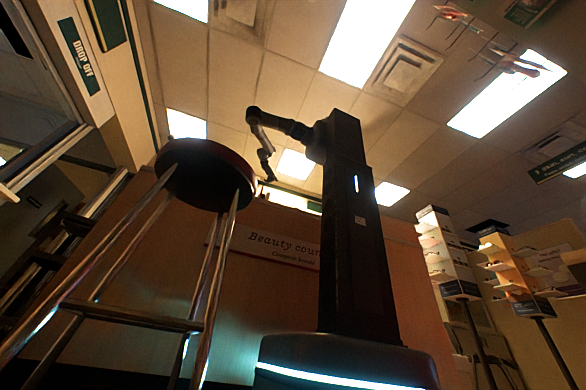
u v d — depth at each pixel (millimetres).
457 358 1232
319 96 2701
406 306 1160
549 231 3061
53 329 699
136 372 720
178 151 584
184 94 2897
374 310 608
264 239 1113
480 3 539
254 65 2502
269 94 2758
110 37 1995
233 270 982
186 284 891
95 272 818
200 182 678
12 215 2816
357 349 472
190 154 584
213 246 705
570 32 342
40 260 2032
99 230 902
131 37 2272
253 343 849
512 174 3308
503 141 2891
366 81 2488
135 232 942
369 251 723
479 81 2360
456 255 1905
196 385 354
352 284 627
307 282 1061
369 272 675
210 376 755
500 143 2919
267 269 1034
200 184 686
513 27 437
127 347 730
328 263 688
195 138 599
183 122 3257
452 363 1061
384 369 471
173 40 2396
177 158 603
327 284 652
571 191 3437
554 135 2724
